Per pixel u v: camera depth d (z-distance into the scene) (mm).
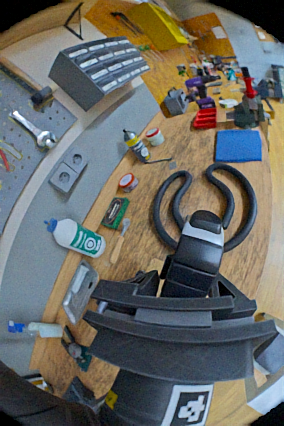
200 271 82
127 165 598
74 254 502
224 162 345
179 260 88
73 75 229
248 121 312
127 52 262
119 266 406
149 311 62
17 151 269
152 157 570
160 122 689
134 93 517
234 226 264
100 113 441
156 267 332
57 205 432
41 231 404
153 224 405
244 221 252
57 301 467
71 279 508
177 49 619
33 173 341
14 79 143
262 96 318
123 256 415
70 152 371
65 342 365
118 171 570
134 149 526
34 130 268
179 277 87
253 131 299
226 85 555
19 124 240
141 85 526
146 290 90
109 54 228
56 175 361
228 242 242
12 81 142
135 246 407
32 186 349
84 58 184
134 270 370
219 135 387
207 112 501
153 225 403
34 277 401
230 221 274
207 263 80
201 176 377
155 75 564
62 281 477
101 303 76
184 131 534
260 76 770
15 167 280
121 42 218
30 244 379
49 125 313
